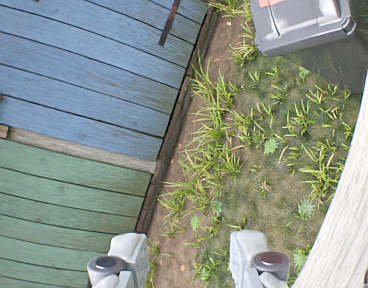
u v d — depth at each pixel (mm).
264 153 1199
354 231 154
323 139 984
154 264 1637
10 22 1098
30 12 1139
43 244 1416
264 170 1180
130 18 1392
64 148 1404
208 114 1567
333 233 166
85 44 1318
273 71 1251
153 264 1635
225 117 1451
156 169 1687
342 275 150
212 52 1669
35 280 1417
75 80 1336
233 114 1408
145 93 1529
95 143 1455
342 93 949
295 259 950
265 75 1287
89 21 1297
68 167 1411
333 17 516
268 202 1123
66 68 1301
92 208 1519
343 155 903
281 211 1062
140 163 1630
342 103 943
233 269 112
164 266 1570
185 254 1451
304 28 588
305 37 582
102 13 1317
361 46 575
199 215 1439
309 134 1038
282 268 86
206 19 1626
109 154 1530
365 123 164
